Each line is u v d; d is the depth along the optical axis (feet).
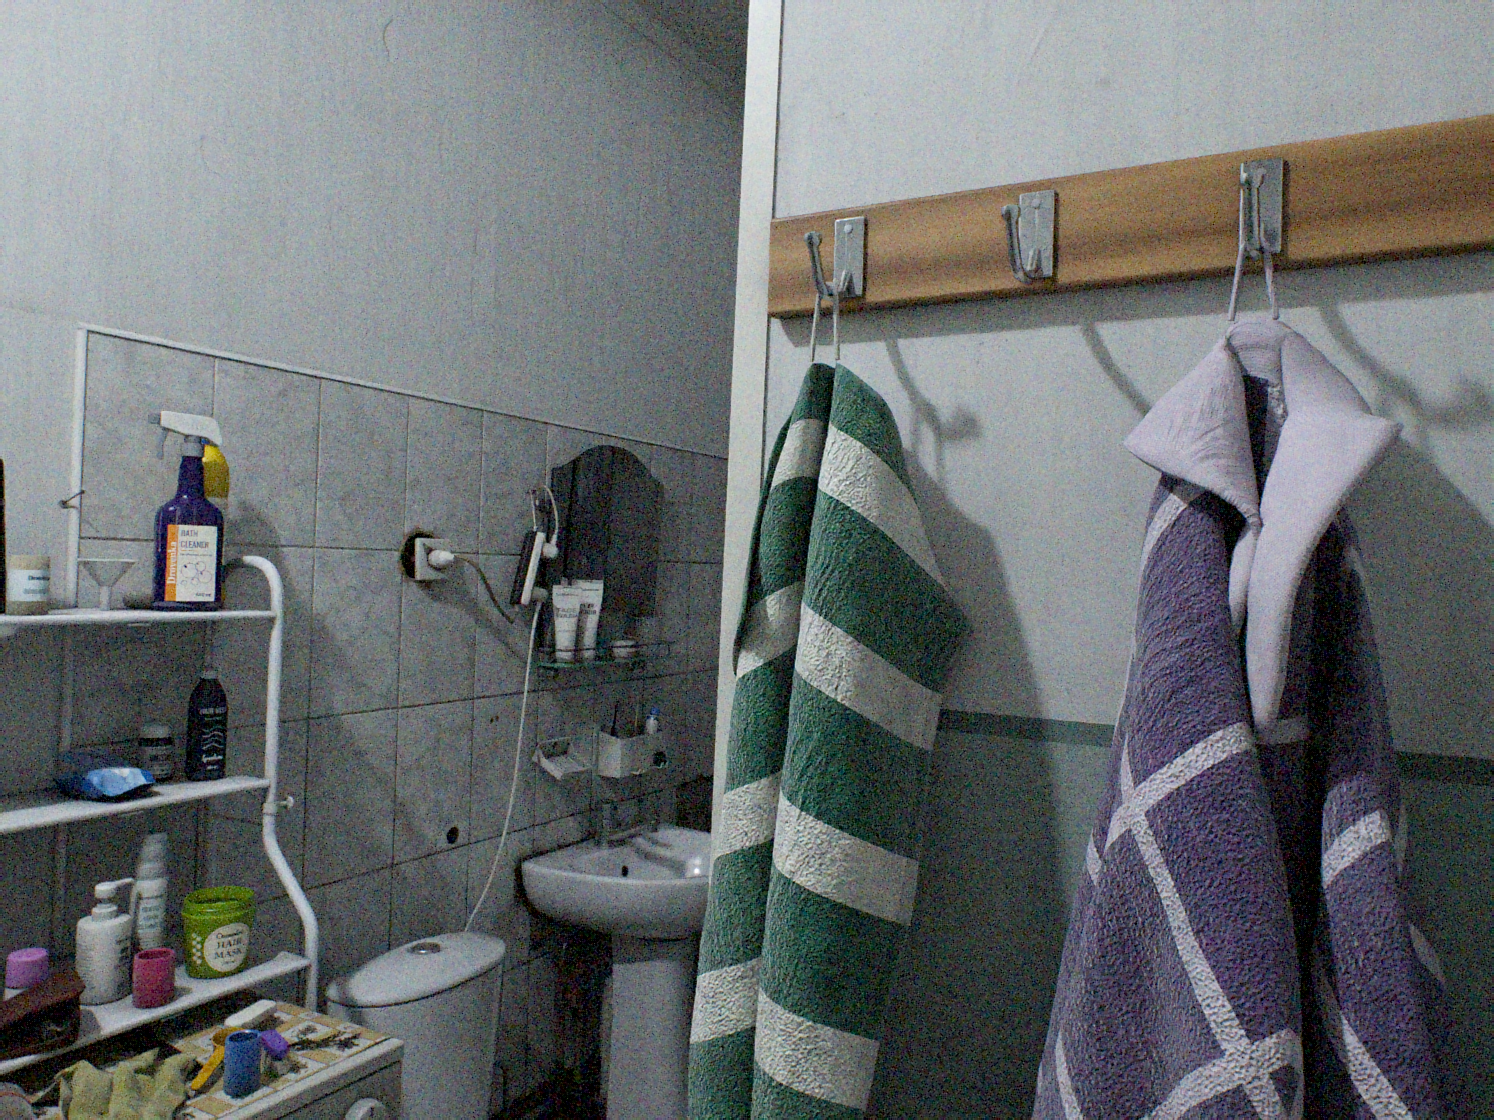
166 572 5.174
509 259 7.890
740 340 2.650
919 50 2.454
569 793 8.544
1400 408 1.984
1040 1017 2.262
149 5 5.562
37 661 5.156
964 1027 2.339
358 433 6.712
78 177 5.276
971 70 2.394
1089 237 2.209
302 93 6.357
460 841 7.529
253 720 6.120
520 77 7.954
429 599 7.241
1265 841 1.686
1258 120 2.112
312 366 6.452
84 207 5.303
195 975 5.020
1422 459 1.965
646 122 9.319
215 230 5.900
